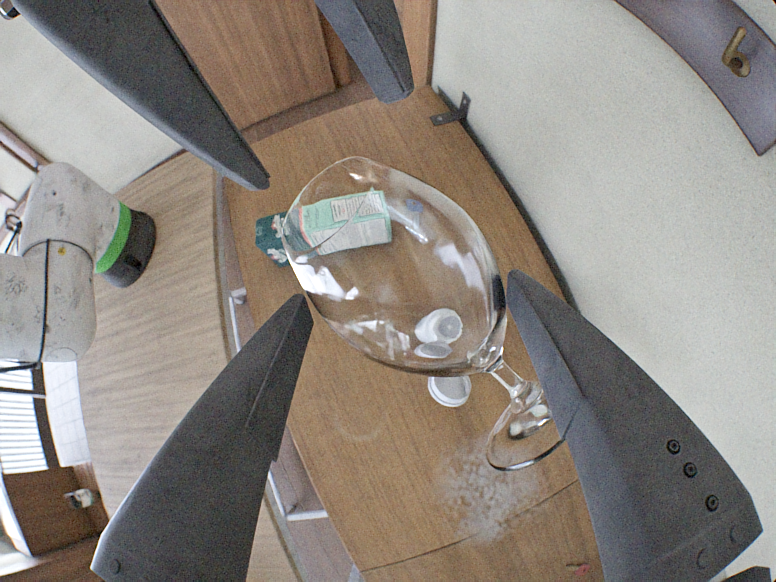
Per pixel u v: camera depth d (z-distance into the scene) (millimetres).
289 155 507
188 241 455
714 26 59
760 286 117
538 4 212
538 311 103
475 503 354
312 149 507
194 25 894
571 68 235
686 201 179
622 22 141
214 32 989
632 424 55
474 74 414
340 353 418
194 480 59
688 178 167
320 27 1225
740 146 100
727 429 159
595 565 298
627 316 314
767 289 109
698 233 176
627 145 222
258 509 72
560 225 396
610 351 78
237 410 81
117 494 342
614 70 186
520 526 338
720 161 126
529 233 449
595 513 53
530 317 106
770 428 99
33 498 460
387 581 325
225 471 64
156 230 467
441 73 508
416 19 439
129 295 438
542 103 312
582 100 248
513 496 353
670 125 161
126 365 406
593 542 313
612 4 136
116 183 1519
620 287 314
